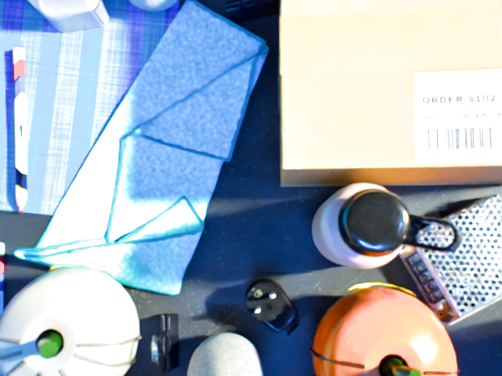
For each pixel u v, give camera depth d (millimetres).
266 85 602
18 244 599
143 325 585
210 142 594
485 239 540
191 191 590
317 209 587
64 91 610
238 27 601
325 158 461
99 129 605
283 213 588
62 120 607
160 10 593
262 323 579
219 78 597
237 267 585
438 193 582
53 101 610
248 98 590
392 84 464
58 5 554
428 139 458
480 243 540
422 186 584
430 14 468
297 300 579
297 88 468
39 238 599
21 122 599
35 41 617
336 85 467
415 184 582
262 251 586
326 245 476
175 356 572
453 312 548
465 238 541
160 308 585
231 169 595
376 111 463
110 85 608
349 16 471
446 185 583
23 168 596
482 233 541
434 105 461
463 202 580
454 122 459
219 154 589
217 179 590
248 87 589
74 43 615
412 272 567
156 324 584
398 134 460
